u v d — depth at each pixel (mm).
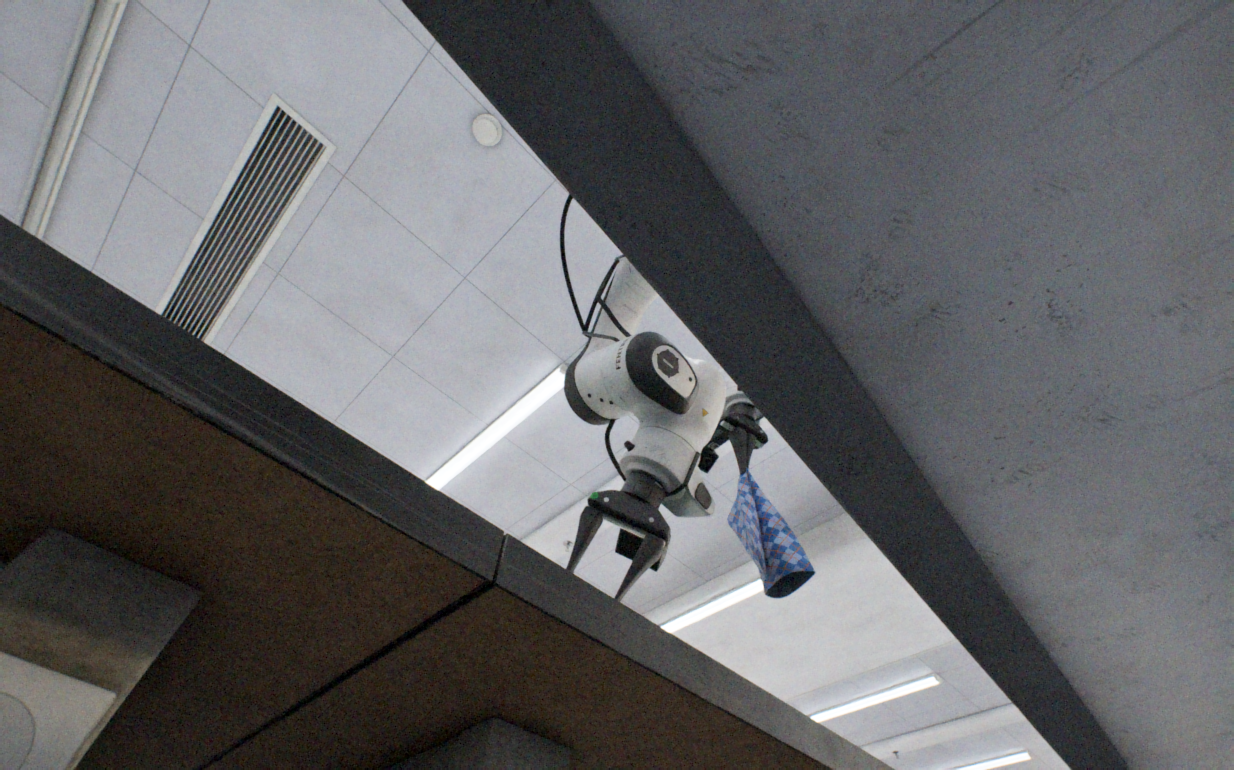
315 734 524
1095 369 225
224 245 2358
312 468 306
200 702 487
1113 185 180
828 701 4581
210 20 1762
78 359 257
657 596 3681
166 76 1863
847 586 3564
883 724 4832
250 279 2317
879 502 225
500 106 139
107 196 2121
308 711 492
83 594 328
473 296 2347
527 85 136
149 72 1857
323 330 2470
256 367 2607
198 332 2634
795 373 187
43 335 249
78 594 326
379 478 337
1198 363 222
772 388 191
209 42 1799
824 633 3923
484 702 469
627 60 145
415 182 2060
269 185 2075
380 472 340
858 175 181
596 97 137
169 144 1998
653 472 606
